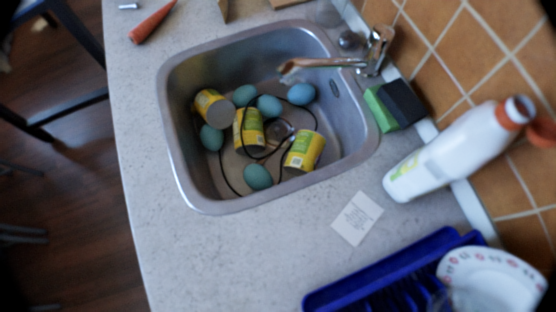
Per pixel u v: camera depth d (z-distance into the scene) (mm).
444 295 355
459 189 450
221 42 587
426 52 433
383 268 415
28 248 1223
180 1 643
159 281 414
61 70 1641
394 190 433
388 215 449
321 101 701
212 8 630
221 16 619
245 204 457
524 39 264
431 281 381
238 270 421
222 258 428
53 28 1796
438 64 417
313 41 605
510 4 261
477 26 320
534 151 301
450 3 346
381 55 488
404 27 460
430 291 388
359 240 434
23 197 1325
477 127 262
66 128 1478
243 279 416
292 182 470
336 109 630
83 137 1455
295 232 441
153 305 401
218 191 631
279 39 630
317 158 604
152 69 566
